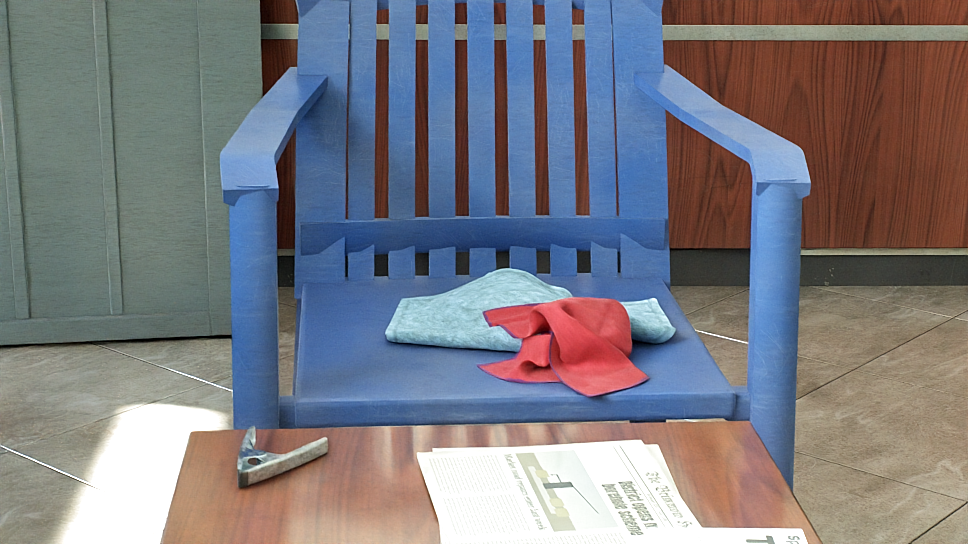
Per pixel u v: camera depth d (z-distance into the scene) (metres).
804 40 3.343
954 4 3.331
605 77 2.042
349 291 1.997
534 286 1.889
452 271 2.055
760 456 1.480
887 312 3.350
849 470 2.582
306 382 1.696
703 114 1.887
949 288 3.511
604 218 2.050
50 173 3.034
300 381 1.699
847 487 2.520
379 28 3.308
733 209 3.437
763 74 3.360
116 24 2.980
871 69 3.363
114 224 3.075
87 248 3.084
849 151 3.410
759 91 3.369
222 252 3.112
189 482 1.417
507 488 1.385
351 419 1.655
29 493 2.479
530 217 2.052
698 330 3.232
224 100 3.034
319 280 2.030
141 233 3.093
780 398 1.673
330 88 2.011
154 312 3.139
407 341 1.806
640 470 1.423
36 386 2.912
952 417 2.800
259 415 1.633
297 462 1.444
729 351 3.114
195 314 3.137
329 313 1.915
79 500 2.456
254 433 1.501
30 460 2.598
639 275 2.061
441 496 1.369
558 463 1.436
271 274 1.609
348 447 1.493
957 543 2.338
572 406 1.669
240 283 1.605
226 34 3.001
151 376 2.964
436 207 2.046
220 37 3.001
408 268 2.048
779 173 1.637
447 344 1.792
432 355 1.778
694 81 3.360
